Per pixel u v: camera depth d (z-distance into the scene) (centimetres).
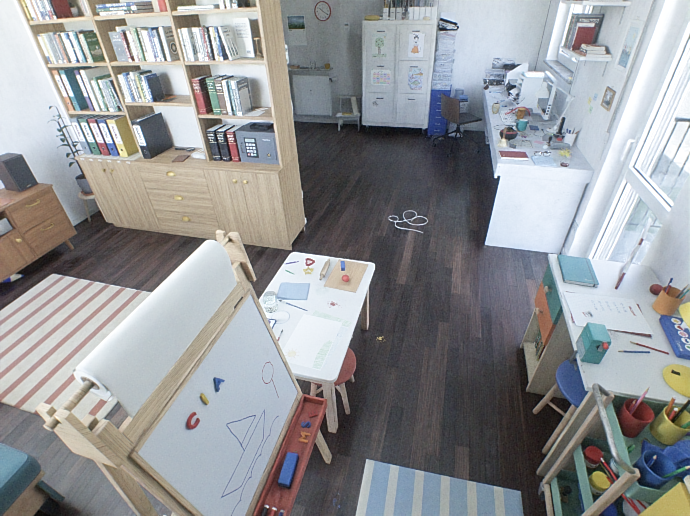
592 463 128.7
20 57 299.4
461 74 542.3
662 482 94.4
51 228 305.1
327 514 155.7
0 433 187.6
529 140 315.7
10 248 275.6
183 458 86.4
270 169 275.9
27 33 301.5
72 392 207.2
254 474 113.7
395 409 195.4
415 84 523.7
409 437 182.6
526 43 498.0
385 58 513.9
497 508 155.1
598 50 252.0
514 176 277.7
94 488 165.4
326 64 569.0
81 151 365.5
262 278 290.1
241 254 109.6
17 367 222.4
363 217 364.5
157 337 78.1
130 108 288.2
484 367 215.5
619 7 247.1
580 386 155.1
